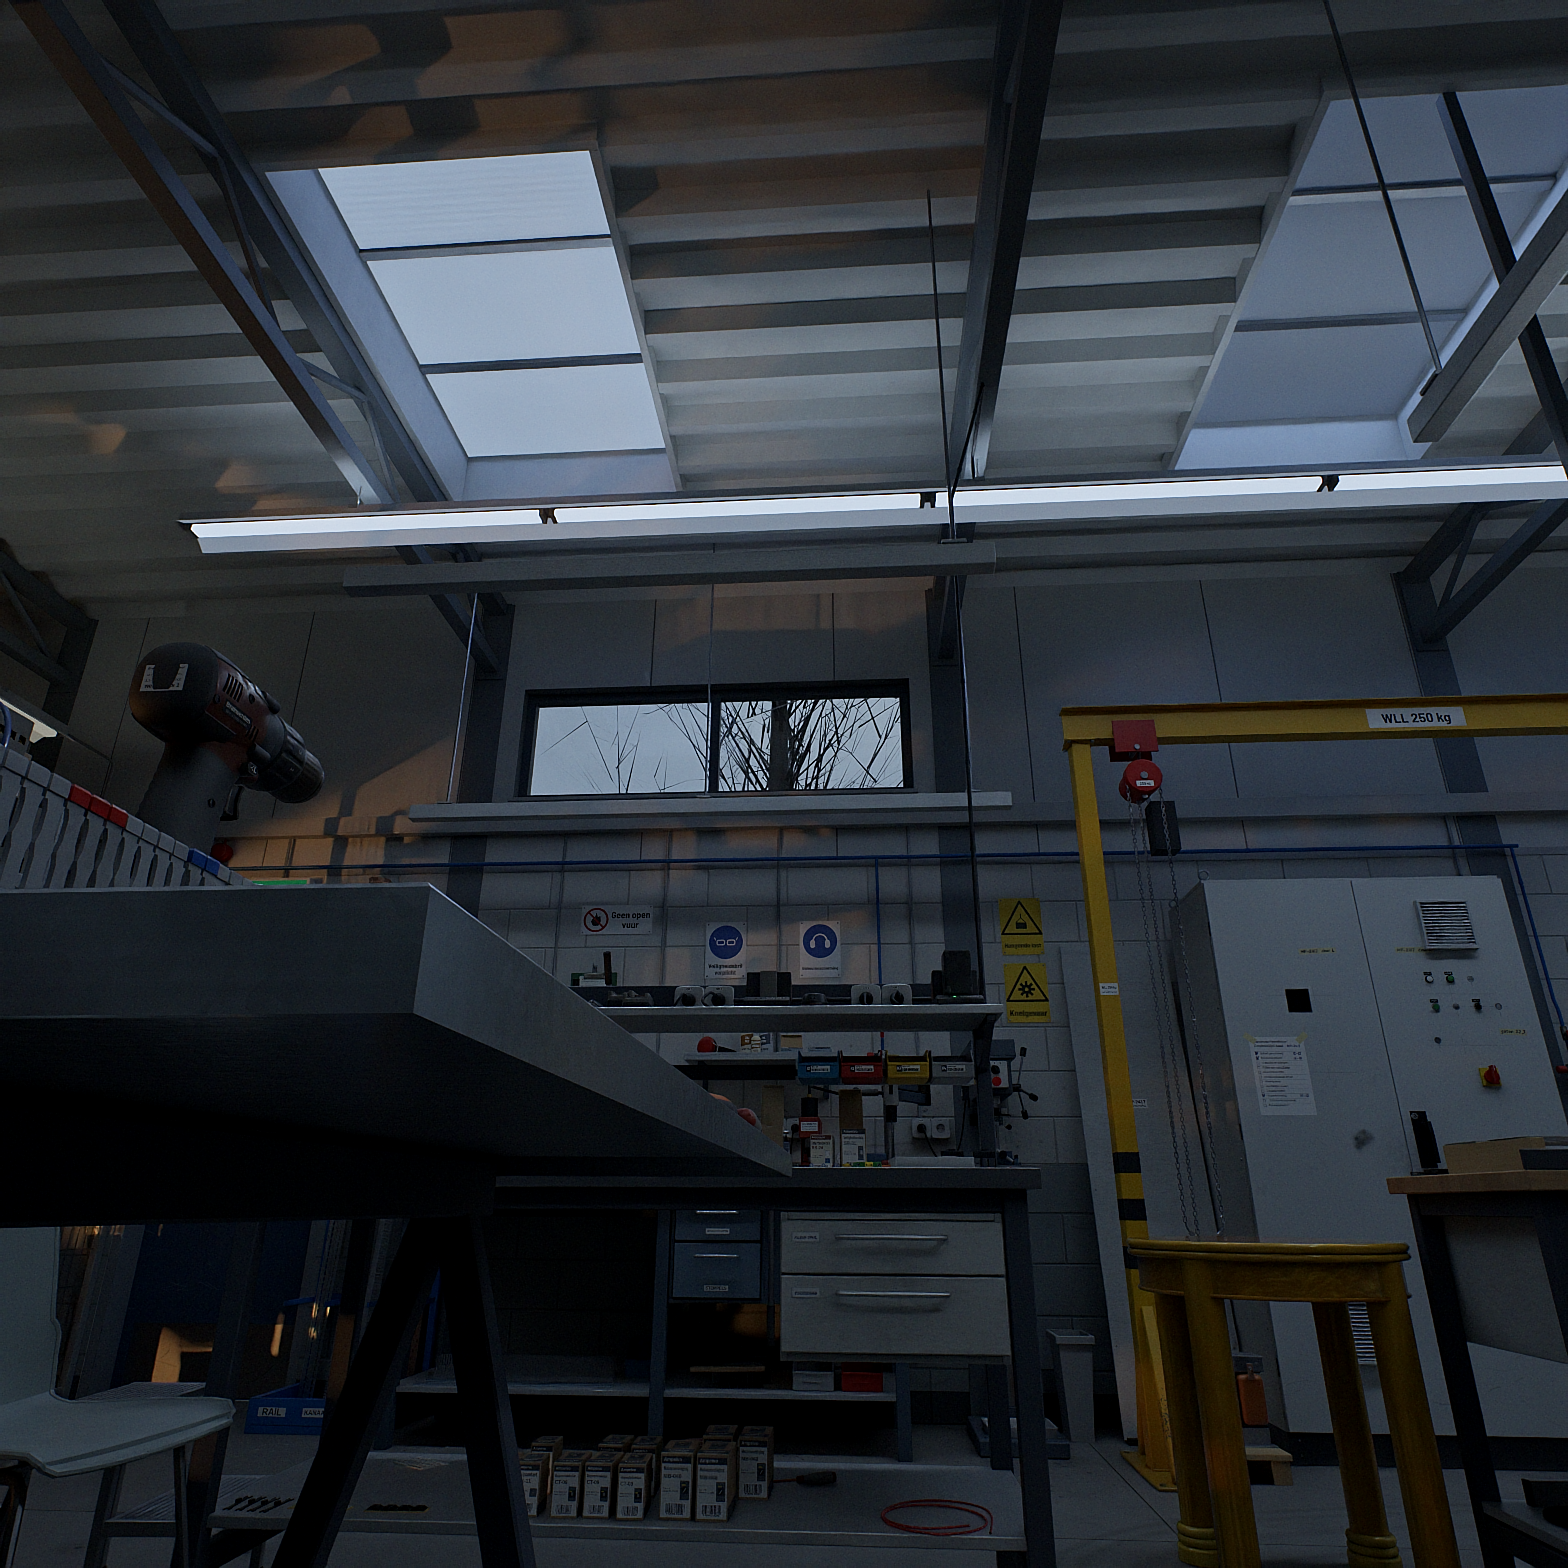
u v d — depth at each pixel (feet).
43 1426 5.952
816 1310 6.783
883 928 16.311
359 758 18.160
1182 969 15.105
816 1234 6.955
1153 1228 13.840
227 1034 1.160
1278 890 14.023
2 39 9.893
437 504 13.428
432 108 10.775
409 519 13.385
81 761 18.554
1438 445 15.441
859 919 16.395
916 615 18.432
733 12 9.892
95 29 9.804
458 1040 1.193
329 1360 14.536
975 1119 14.645
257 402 14.378
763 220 11.666
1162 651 17.801
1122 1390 12.921
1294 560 18.155
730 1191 7.147
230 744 2.187
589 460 16.757
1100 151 11.174
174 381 14.375
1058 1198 14.639
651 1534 6.435
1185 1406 8.751
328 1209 2.714
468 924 0.697
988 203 11.147
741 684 18.227
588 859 17.121
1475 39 10.084
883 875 16.642
